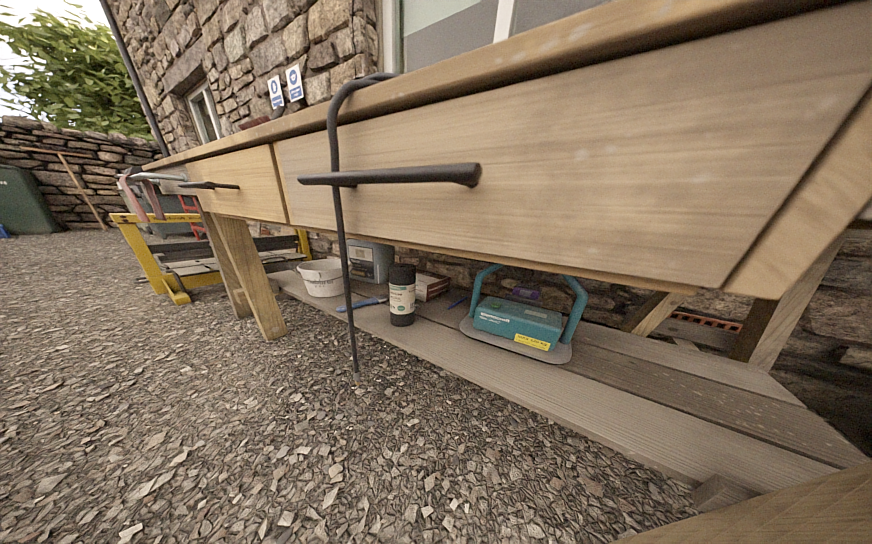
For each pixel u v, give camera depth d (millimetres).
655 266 113
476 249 164
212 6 1547
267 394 598
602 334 609
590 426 341
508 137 129
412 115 156
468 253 194
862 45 69
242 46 1490
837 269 547
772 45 76
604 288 831
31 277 1303
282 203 301
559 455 481
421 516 376
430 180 121
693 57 86
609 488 427
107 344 758
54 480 394
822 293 578
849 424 591
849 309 562
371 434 507
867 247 511
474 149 141
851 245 521
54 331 819
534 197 132
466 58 120
